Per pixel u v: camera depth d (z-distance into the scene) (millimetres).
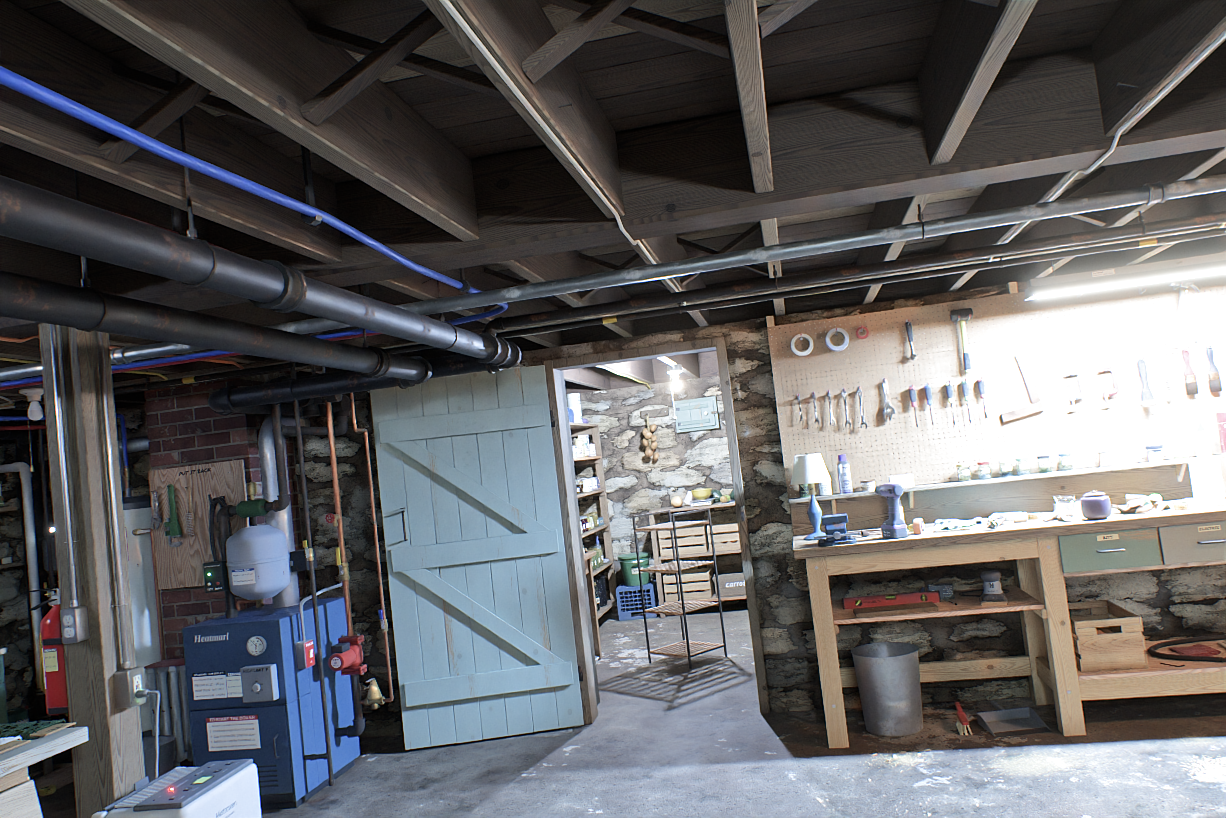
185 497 4944
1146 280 3993
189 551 4928
